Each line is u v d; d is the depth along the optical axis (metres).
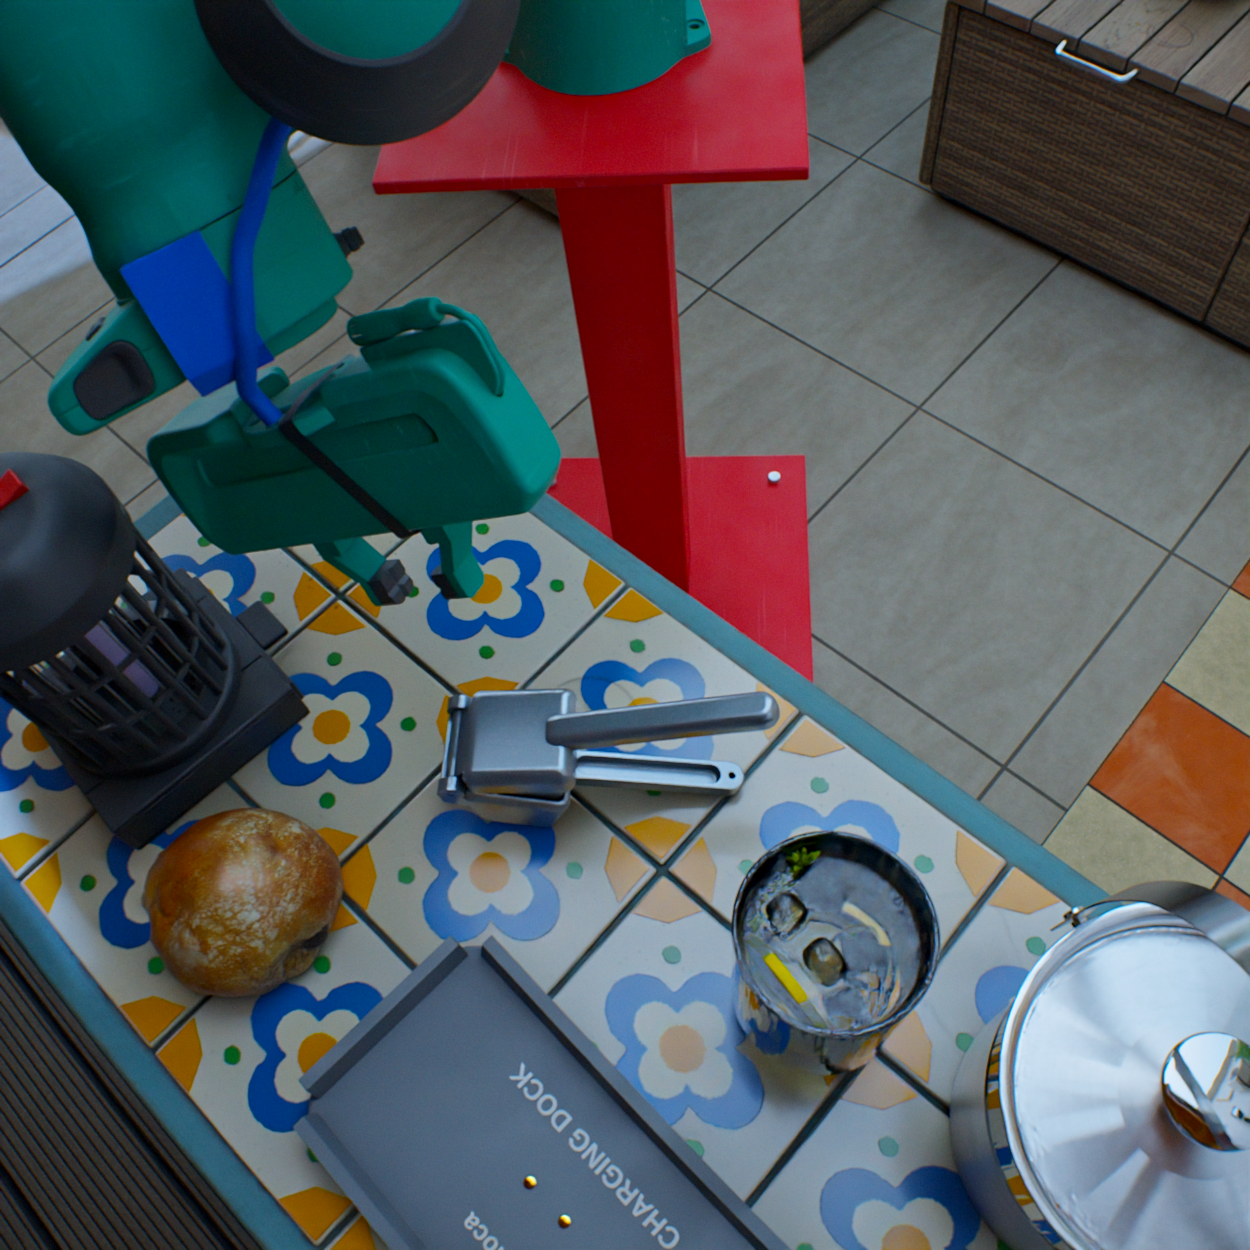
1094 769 1.452
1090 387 1.772
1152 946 0.428
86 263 2.123
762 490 1.706
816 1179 0.512
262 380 0.488
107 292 2.073
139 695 0.552
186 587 0.668
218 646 0.627
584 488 1.735
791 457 1.733
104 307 2.052
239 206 0.401
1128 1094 0.396
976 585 1.605
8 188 2.276
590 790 0.618
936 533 1.656
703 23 0.904
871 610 1.598
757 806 0.606
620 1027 0.553
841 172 2.076
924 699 1.521
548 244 2.038
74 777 0.609
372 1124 0.526
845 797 0.604
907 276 1.927
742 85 0.870
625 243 1.034
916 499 1.689
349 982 0.575
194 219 0.387
